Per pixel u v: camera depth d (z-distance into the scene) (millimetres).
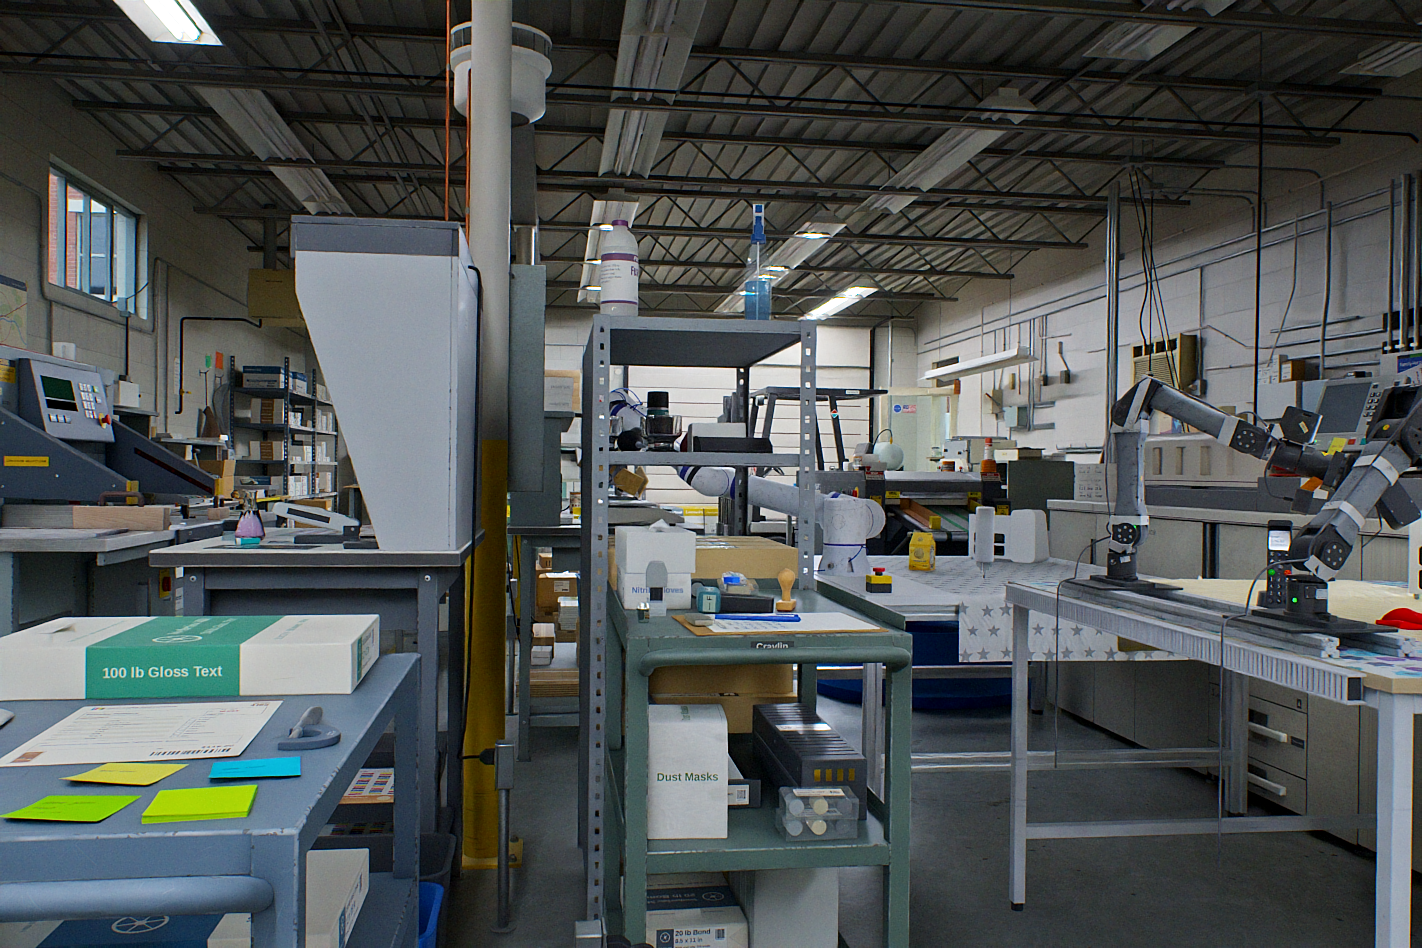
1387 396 1979
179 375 8843
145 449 4567
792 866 1811
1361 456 1949
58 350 4482
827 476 7965
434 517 2319
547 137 7496
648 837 1842
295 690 1388
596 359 2496
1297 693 3617
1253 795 4001
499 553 3247
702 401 13988
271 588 2319
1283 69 6132
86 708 1295
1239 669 1887
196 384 9280
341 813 2582
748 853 1801
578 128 7249
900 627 1887
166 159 6962
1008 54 5986
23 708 1296
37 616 3624
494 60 3221
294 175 7514
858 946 2689
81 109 6892
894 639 1830
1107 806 3849
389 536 2306
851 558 4214
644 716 1774
